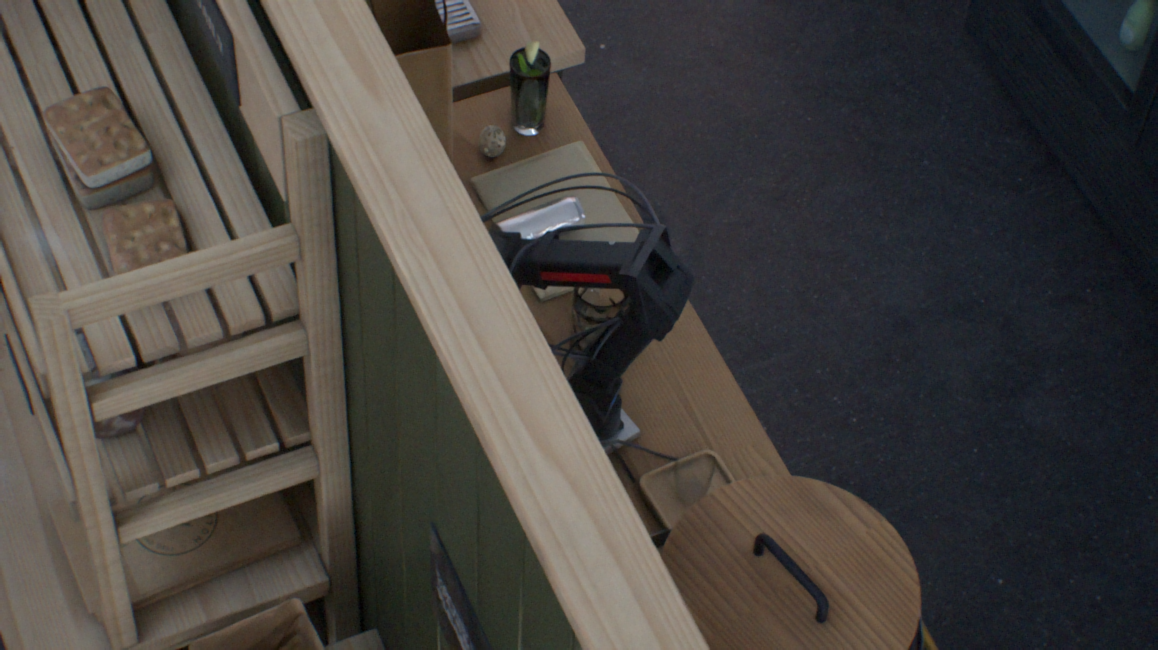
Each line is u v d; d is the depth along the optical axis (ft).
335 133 8.488
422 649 10.265
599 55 17.098
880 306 15.822
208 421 10.397
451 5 13.099
